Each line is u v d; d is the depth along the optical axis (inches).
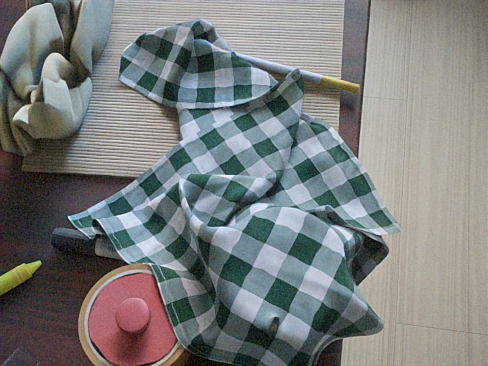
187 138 23.60
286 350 17.50
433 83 55.10
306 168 23.07
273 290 17.80
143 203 23.43
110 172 23.99
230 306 17.77
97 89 25.58
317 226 18.46
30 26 23.81
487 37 56.59
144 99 25.21
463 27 57.23
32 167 24.34
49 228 23.42
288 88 23.88
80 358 21.37
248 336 17.73
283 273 17.97
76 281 22.50
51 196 23.96
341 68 25.26
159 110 24.94
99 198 23.76
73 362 21.33
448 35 57.01
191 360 20.61
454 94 54.49
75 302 22.18
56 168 24.24
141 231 22.54
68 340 21.65
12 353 21.62
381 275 48.54
